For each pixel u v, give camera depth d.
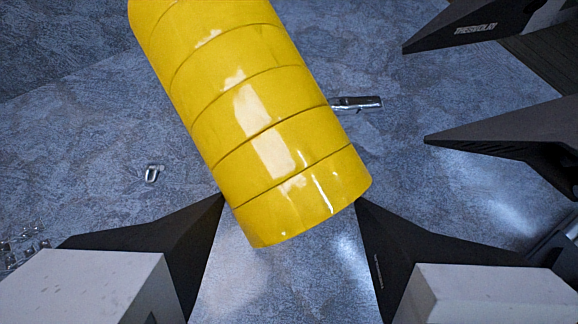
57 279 0.059
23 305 0.053
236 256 0.417
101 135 0.487
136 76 0.539
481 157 0.496
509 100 0.547
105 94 0.520
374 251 0.096
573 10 0.114
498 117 0.097
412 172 0.480
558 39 1.722
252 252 0.420
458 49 0.594
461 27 0.120
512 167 0.490
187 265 0.084
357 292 0.403
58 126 0.491
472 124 0.103
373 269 0.097
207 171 0.468
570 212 0.461
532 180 0.482
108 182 0.455
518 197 0.469
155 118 0.504
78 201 0.441
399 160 0.488
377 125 0.514
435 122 0.521
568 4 0.110
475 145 0.106
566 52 1.681
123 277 0.060
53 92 0.518
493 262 0.069
